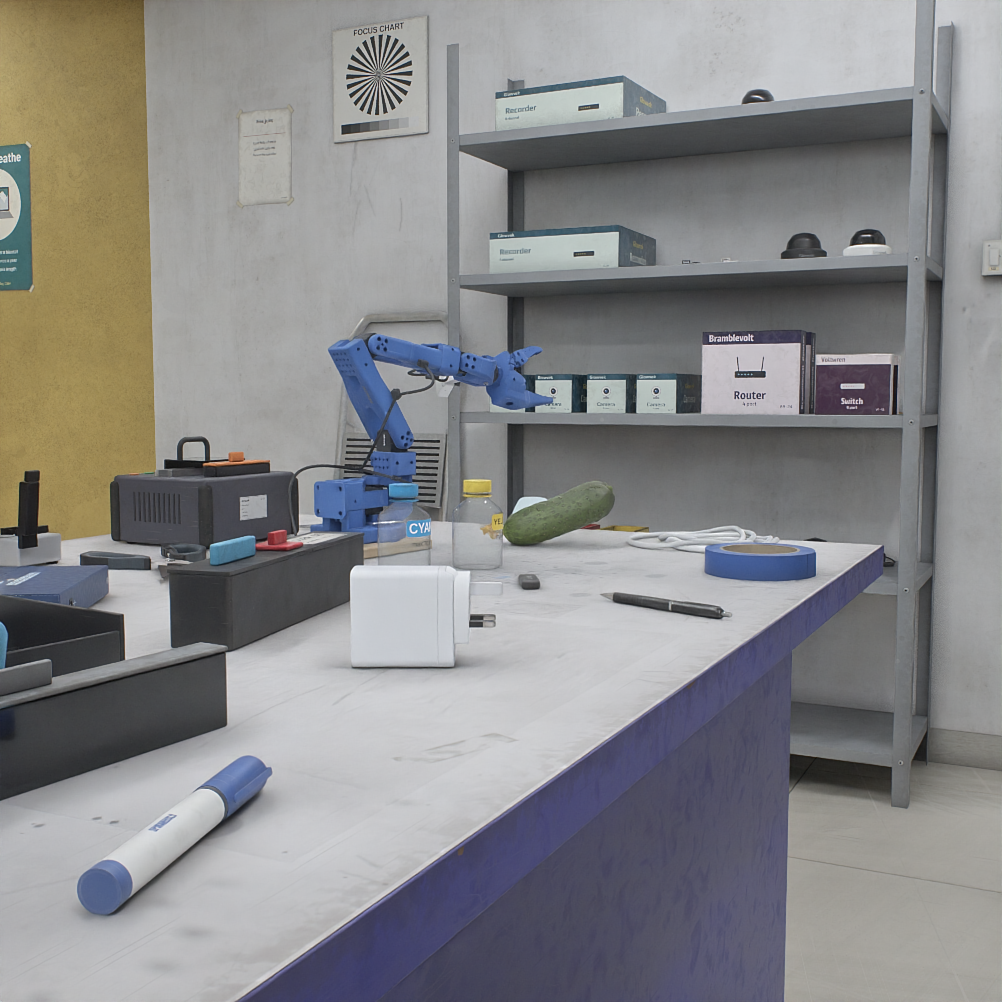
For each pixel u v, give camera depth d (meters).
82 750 0.616
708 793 1.138
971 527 3.006
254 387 3.947
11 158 4.339
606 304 3.384
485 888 0.507
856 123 2.850
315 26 3.731
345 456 3.691
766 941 1.382
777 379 2.848
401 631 0.796
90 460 4.291
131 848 0.438
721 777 1.177
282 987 0.379
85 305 4.242
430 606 0.794
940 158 2.965
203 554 1.321
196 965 0.383
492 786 0.559
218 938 0.402
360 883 0.448
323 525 1.404
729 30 3.171
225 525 1.435
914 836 2.571
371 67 3.646
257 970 0.380
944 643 3.057
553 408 3.120
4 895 0.437
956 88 2.940
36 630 0.773
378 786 0.559
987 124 2.916
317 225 3.787
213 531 1.412
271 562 0.909
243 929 0.409
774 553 1.268
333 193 3.752
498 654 0.846
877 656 3.134
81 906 0.428
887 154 3.022
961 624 3.036
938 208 2.976
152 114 4.041
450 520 3.207
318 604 0.996
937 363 3.006
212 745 0.625
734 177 3.196
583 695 0.730
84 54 4.150
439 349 1.464
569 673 0.788
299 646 0.872
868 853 2.475
